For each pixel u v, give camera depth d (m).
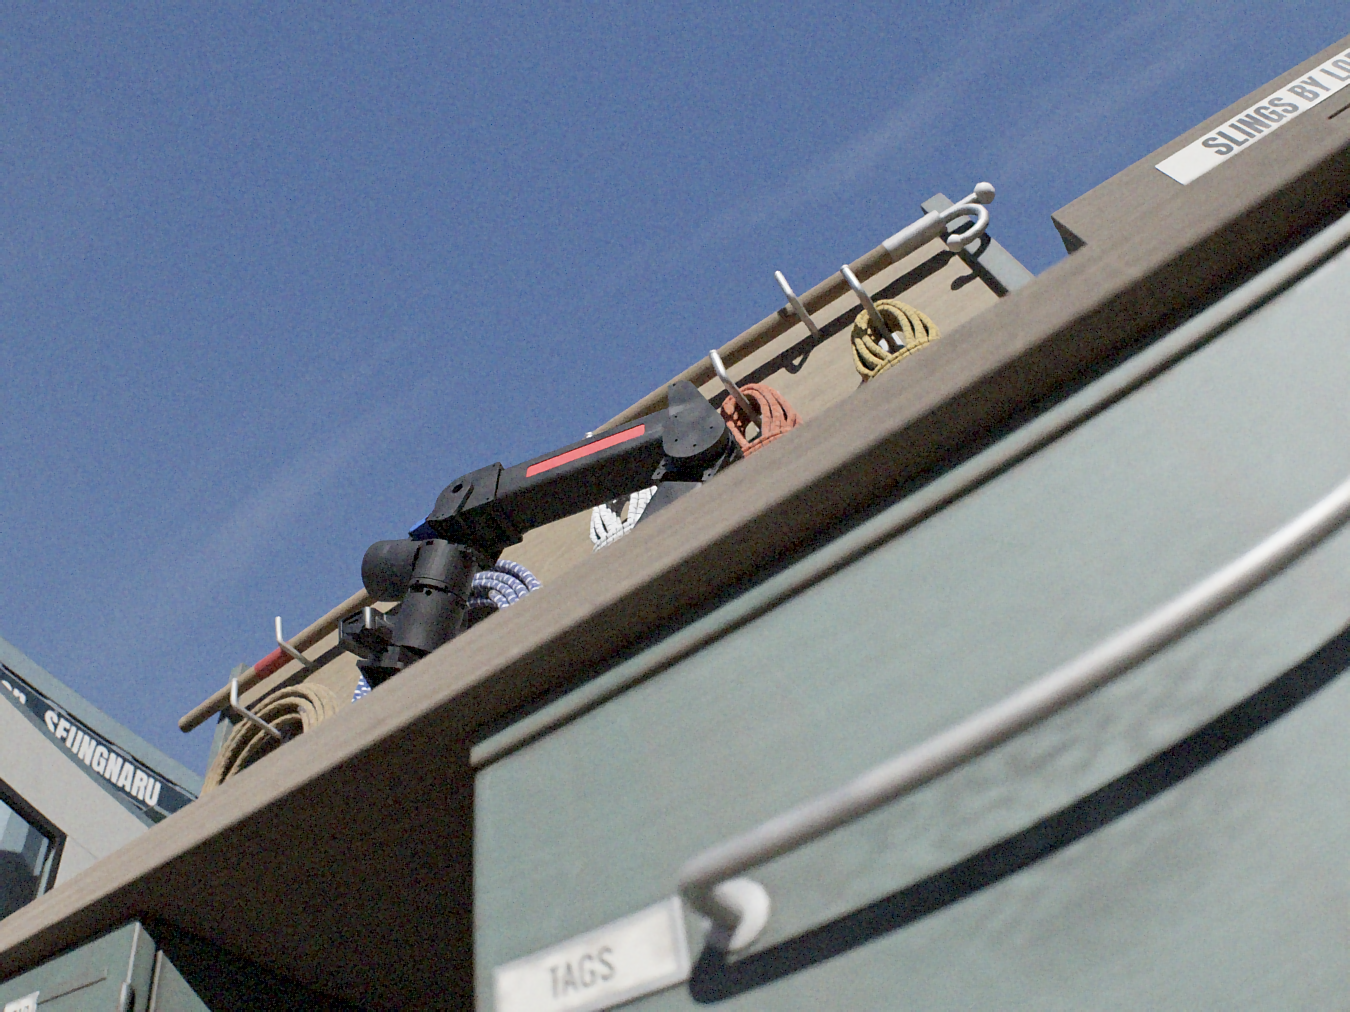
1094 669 0.214
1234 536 0.249
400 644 0.786
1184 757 0.218
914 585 0.315
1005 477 0.321
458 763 0.420
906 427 0.337
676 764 0.325
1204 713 0.222
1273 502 0.246
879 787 0.229
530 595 0.406
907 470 0.349
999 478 0.323
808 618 0.334
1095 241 0.337
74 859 2.057
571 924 0.302
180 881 0.465
